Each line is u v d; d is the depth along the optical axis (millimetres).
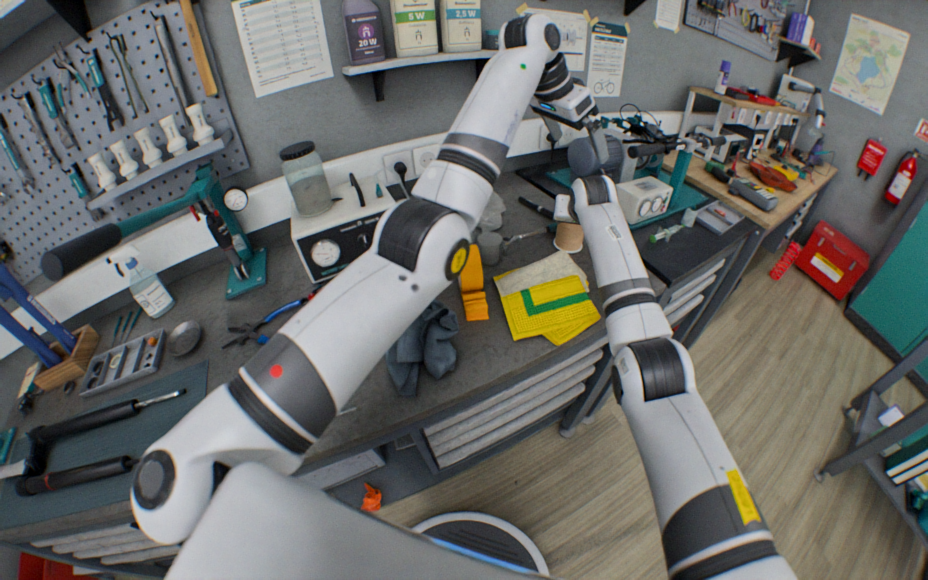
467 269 607
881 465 603
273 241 871
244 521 110
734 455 1071
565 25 829
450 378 526
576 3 785
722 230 809
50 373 440
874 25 730
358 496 989
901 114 850
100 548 394
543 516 1038
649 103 1205
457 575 100
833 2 919
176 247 691
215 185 628
